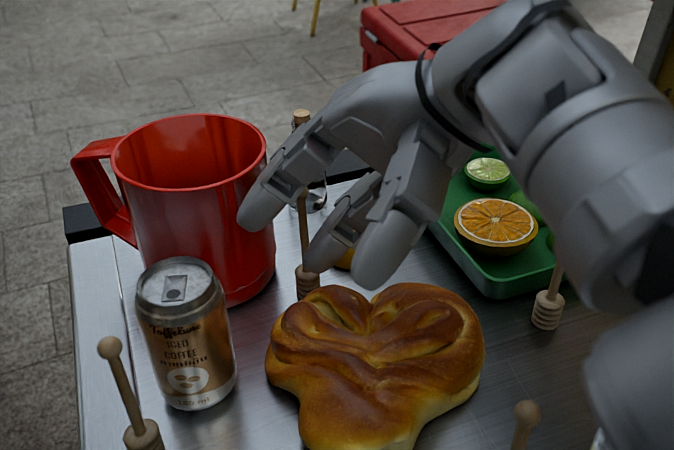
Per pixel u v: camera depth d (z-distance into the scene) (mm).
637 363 176
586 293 219
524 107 252
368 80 352
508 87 256
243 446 406
